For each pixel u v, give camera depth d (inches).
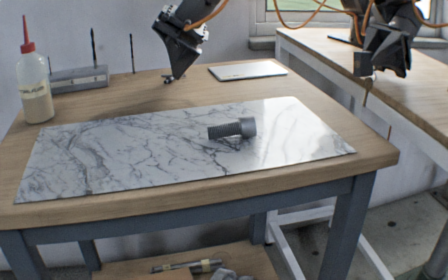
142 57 39.61
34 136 20.30
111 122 21.70
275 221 52.43
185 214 17.36
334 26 46.00
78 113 23.27
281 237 49.28
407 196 64.42
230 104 23.90
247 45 42.30
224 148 18.69
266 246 54.96
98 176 16.37
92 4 35.32
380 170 58.40
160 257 40.11
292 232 57.66
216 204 17.58
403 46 21.60
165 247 52.97
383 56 21.59
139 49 39.10
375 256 44.50
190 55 25.53
